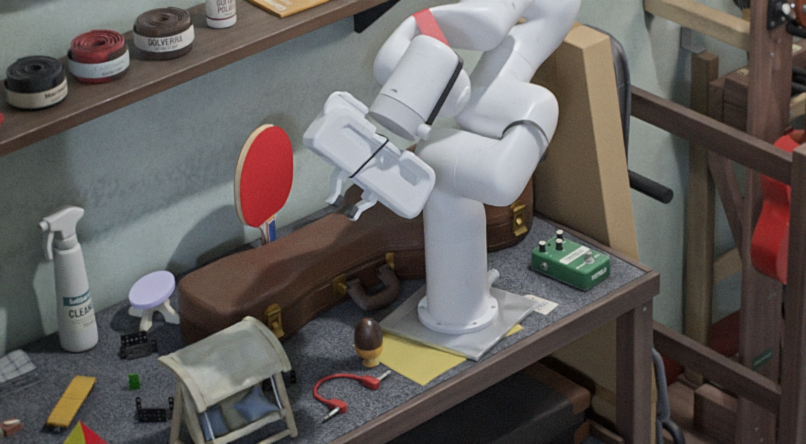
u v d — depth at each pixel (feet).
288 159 12.004
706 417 14.944
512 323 11.541
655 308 15.191
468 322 11.507
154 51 11.014
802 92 14.175
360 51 12.511
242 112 12.086
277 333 11.415
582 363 12.795
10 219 11.294
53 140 11.300
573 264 11.853
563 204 12.409
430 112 10.266
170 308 11.727
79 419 11.018
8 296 11.458
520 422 12.129
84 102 10.687
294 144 12.426
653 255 14.967
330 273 11.678
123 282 11.947
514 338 11.476
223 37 11.242
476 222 11.273
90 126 11.427
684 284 15.316
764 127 13.538
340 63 12.441
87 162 11.497
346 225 11.857
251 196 11.761
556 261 11.893
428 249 11.382
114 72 10.841
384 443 12.017
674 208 14.939
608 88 11.992
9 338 11.559
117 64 10.837
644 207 14.719
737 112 14.169
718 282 15.575
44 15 10.990
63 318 11.453
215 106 11.943
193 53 11.098
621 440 12.391
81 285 11.381
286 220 12.591
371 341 11.194
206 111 11.913
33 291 11.557
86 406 11.113
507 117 11.112
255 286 11.367
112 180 11.650
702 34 14.488
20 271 11.454
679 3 13.775
